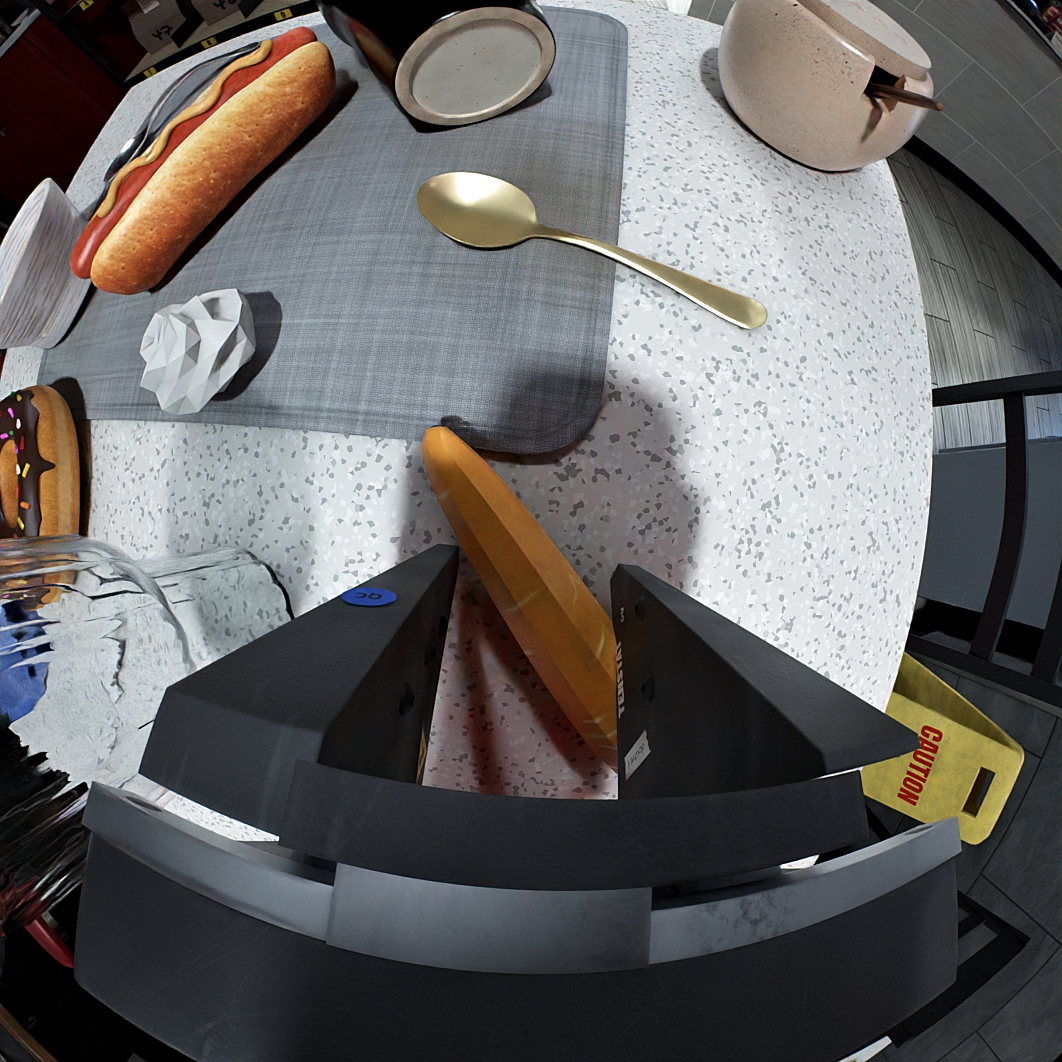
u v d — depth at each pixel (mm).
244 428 138
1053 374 193
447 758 144
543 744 143
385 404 135
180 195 98
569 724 142
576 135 127
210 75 122
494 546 110
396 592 74
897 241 127
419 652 76
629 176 130
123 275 104
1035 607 445
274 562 141
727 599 139
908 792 491
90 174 129
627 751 91
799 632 139
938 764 447
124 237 93
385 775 53
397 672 59
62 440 120
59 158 514
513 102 118
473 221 126
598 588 139
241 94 84
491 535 110
